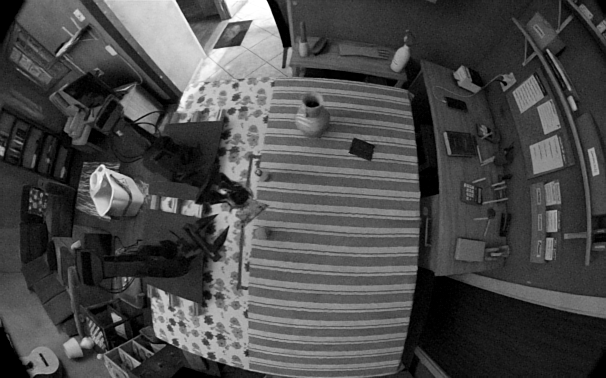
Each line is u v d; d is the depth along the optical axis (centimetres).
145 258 51.8
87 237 103.6
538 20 22.2
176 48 130.9
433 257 71.8
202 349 60.8
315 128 68.9
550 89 35.7
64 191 123.3
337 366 60.0
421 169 117.6
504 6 38.5
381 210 74.3
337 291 67.9
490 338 55.1
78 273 23.1
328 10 81.0
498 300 61.9
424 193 147.1
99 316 91.1
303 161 78.7
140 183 151.0
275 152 79.7
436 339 100.7
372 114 83.3
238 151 80.1
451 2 54.7
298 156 79.2
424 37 84.4
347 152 79.4
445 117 79.5
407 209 74.2
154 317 63.1
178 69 144.5
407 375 99.7
